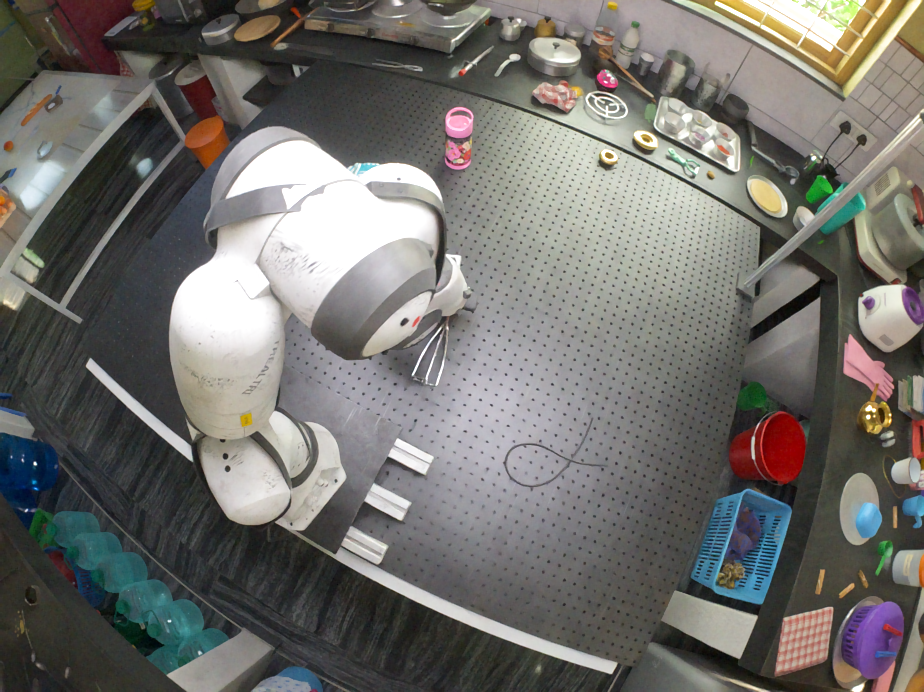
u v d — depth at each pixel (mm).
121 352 942
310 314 292
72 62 1839
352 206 286
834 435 935
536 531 841
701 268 1044
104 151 2386
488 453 884
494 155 1153
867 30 782
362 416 859
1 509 849
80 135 1507
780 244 1194
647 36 1293
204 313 272
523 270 1025
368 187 354
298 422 716
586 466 875
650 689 1124
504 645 1463
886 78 813
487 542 822
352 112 1215
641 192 1123
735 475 1641
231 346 282
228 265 294
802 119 1193
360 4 1422
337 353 305
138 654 791
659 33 1253
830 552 819
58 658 674
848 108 1013
